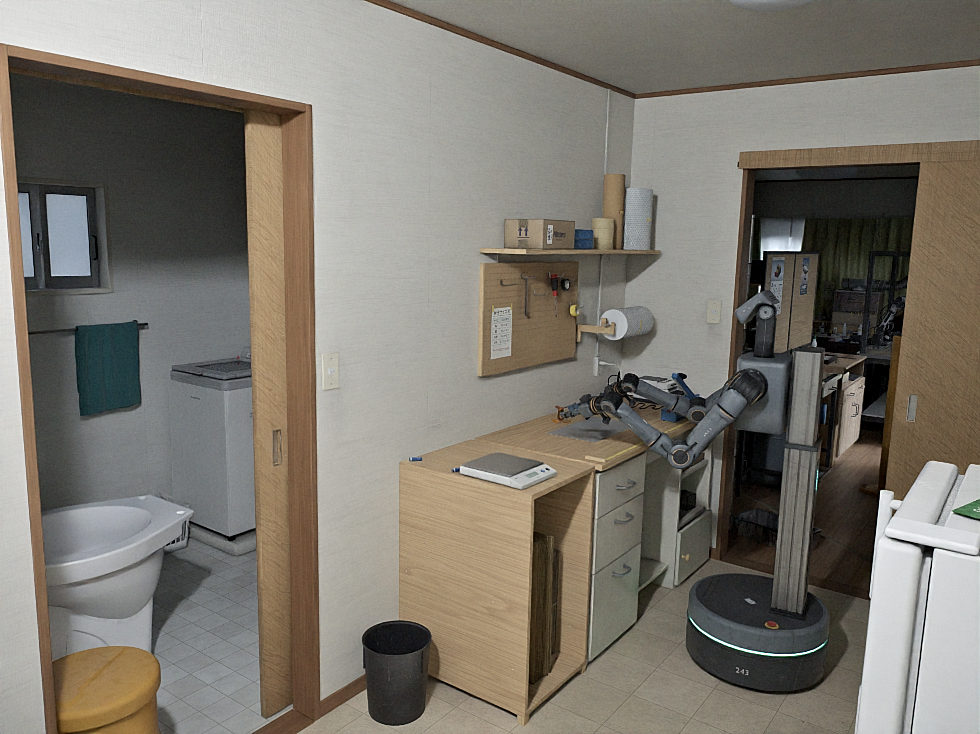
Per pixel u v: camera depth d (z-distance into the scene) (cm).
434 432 297.8
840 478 550.9
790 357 289.3
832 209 868.4
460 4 254.3
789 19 263.1
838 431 583.3
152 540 270.1
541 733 258.1
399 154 265.3
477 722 263.2
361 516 270.1
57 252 378.2
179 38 196.3
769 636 277.0
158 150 404.1
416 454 290.6
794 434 281.3
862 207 850.1
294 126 233.9
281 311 247.5
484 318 311.4
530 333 340.5
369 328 262.9
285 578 261.4
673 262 399.5
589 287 384.8
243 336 459.9
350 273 253.0
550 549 276.1
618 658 305.8
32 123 353.8
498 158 311.6
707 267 389.1
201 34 201.0
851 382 607.2
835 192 864.6
